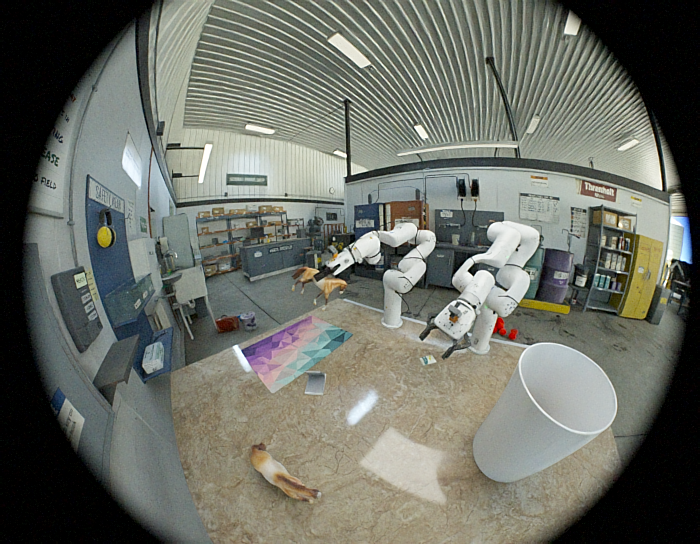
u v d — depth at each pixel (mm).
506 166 2150
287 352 697
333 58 2082
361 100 3863
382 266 3858
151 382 395
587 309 1304
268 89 2742
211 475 132
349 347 748
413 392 478
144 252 649
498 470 124
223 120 3413
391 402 450
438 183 3154
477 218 2822
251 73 1981
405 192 3673
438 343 718
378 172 3924
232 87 2195
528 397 139
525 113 2455
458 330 401
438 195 3229
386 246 3571
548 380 206
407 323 919
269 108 3636
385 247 3588
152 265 761
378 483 200
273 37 1152
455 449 249
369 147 7699
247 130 4525
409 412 403
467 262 523
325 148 7567
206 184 4127
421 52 1732
